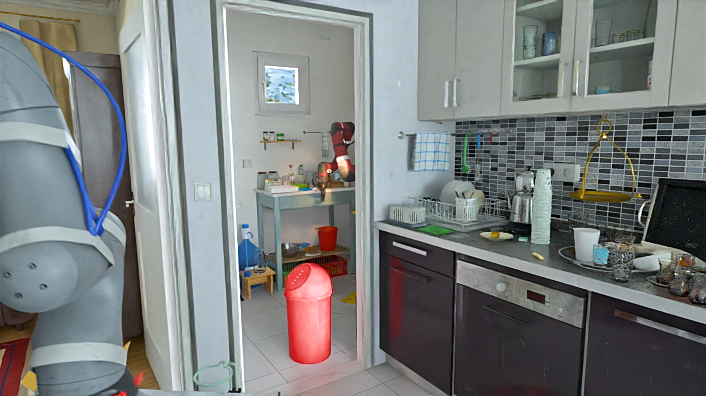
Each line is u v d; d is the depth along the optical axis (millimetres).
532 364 1705
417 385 2399
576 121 2088
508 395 1819
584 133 2060
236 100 3966
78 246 526
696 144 1693
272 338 2983
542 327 1653
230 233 2028
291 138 4308
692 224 1671
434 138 2542
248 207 4148
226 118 1956
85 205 549
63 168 558
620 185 1944
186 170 1888
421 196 2660
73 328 586
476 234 2124
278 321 3258
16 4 3571
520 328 1738
